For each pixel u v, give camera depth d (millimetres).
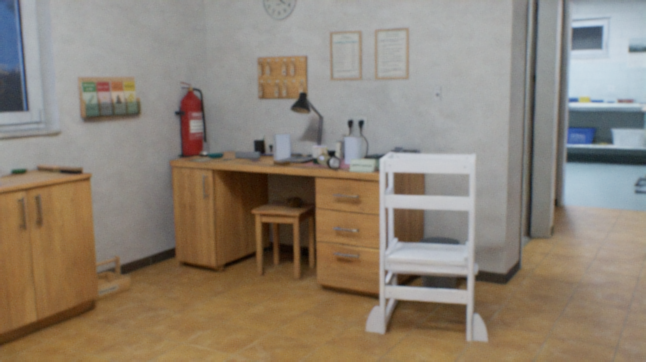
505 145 3945
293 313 3625
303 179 4710
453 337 3257
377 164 3862
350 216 3803
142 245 4540
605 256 4675
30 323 3390
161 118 4623
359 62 4343
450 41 4026
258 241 4297
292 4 4510
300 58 4562
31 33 3797
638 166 9264
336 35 4410
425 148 4206
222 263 4435
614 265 4450
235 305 3768
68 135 3948
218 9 4880
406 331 3343
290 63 4610
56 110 3877
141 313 3661
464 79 4015
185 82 4815
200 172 4333
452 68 4043
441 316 3549
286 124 4718
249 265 4581
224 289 4061
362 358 3027
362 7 4290
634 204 6543
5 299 3185
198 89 4774
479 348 3119
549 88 5038
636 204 6541
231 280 4243
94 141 4122
